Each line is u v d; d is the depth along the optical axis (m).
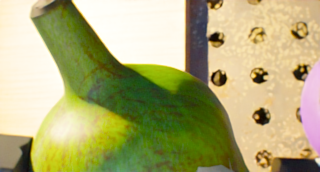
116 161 0.085
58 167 0.090
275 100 0.420
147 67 0.103
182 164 0.087
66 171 0.088
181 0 0.447
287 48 0.423
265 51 0.430
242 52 0.437
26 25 0.511
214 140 0.092
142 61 0.452
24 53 0.506
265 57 0.429
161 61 0.445
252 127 0.423
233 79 0.437
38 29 0.090
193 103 0.094
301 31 0.543
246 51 0.436
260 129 0.420
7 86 0.508
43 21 0.088
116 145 0.086
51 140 0.094
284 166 0.104
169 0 0.452
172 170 0.086
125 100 0.092
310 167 0.104
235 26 0.444
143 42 0.455
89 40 0.092
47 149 0.094
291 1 0.428
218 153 0.093
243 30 0.440
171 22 0.447
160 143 0.086
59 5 0.087
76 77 0.093
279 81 0.421
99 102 0.092
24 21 0.513
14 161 0.096
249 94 0.429
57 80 0.485
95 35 0.094
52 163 0.091
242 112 0.429
